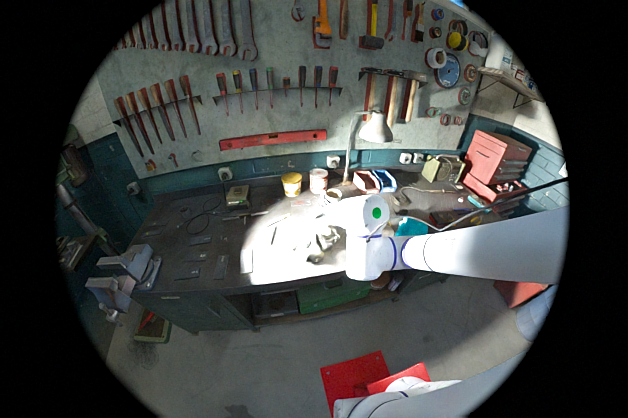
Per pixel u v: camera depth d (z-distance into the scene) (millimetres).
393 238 474
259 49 632
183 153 861
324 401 840
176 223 877
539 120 882
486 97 957
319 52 687
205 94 705
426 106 945
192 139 828
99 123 608
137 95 562
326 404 824
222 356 1039
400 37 662
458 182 1227
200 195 1083
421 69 785
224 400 801
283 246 772
